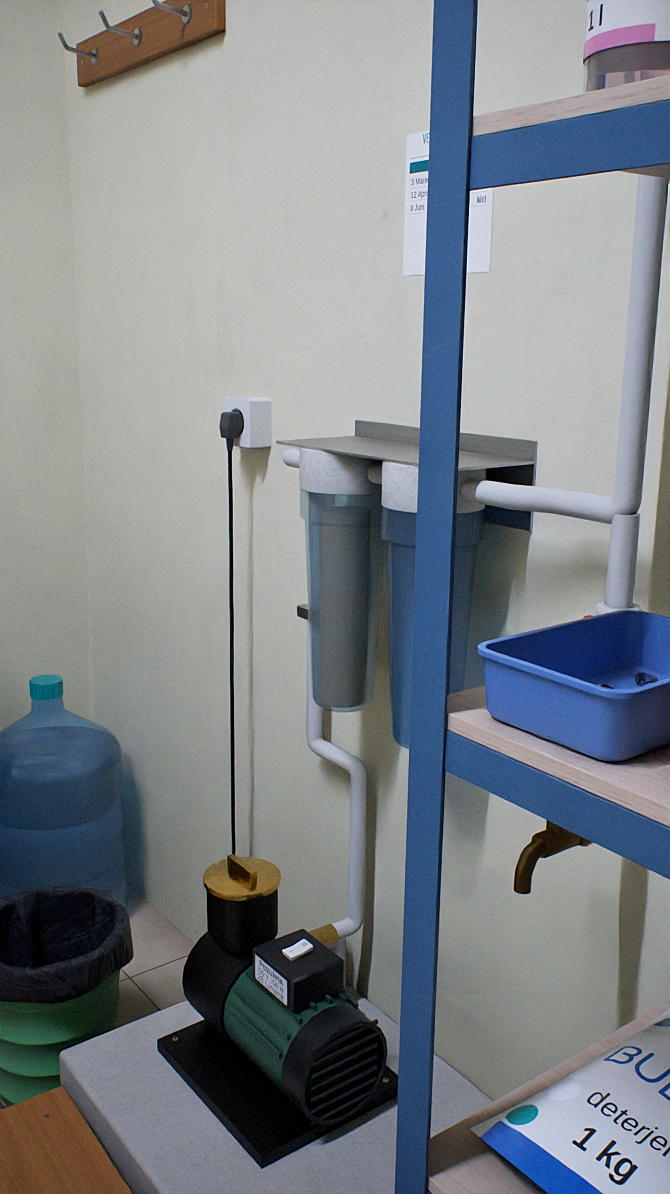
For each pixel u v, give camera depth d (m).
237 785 1.796
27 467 2.063
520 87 1.108
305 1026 1.265
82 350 2.057
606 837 0.625
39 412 2.055
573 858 1.196
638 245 0.934
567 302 1.097
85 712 2.247
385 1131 1.300
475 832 1.324
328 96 1.360
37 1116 1.345
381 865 1.494
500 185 0.623
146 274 1.810
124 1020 1.785
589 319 1.077
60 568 2.147
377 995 1.545
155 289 1.792
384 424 1.352
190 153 1.645
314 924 1.658
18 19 1.888
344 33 1.319
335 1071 1.317
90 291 1.994
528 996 1.286
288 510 1.561
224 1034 1.374
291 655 1.607
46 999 1.481
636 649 0.807
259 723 1.710
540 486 1.160
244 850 1.807
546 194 1.100
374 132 1.299
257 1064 1.323
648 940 1.124
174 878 2.046
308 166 1.412
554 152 0.588
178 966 1.938
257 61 1.472
